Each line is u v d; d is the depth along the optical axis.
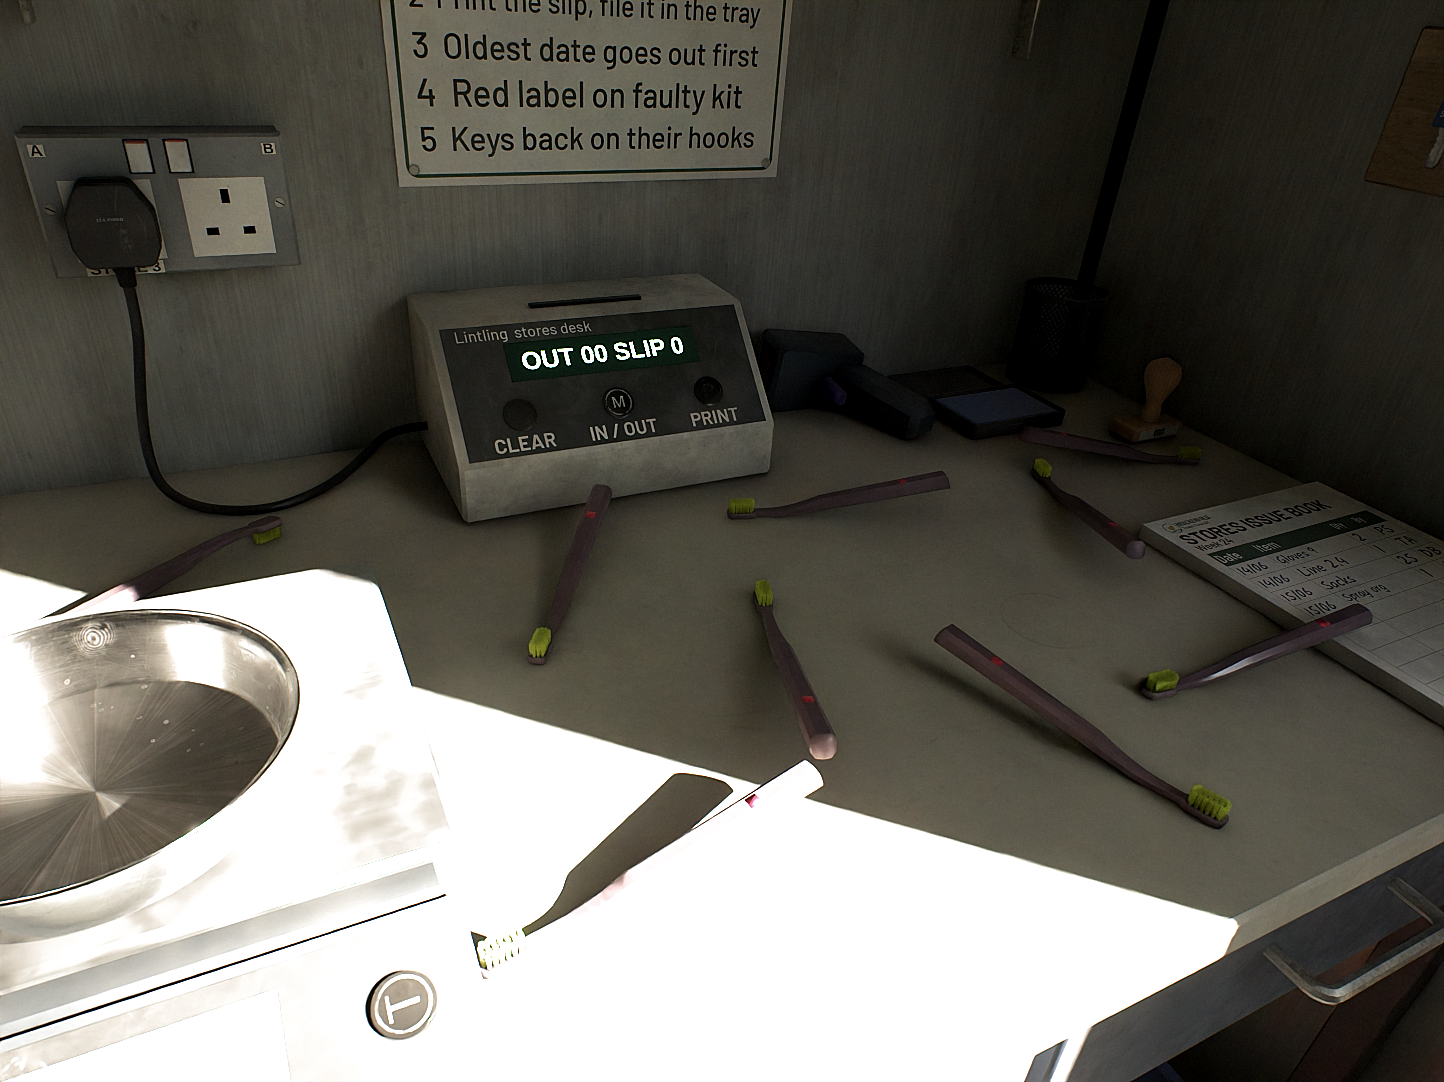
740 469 0.765
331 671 0.439
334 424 0.771
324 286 0.717
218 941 0.333
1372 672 0.591
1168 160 0.933
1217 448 0.889
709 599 0.624
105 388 0.685
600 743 0.503
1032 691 0.529
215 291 0.686
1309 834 0.480
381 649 0.454
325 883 0.342
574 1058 0.359
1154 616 0.640
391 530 0.672
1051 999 0.392
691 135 0.782
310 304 0.719
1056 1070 0.502
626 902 0.411
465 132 0.705
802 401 0.895
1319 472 0.854
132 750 0.373
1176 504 0.785
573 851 0.441
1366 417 0.809
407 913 0.349
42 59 0.582
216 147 0.610
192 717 0.390
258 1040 0.313
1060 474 0.819
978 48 0.861
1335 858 0.468
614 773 0.485
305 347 0.732
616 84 0.736
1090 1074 0.531
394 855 0.353
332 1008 0.324
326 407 0.762
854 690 0.554
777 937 0.409
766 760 0.500
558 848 0.442
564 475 0.696
